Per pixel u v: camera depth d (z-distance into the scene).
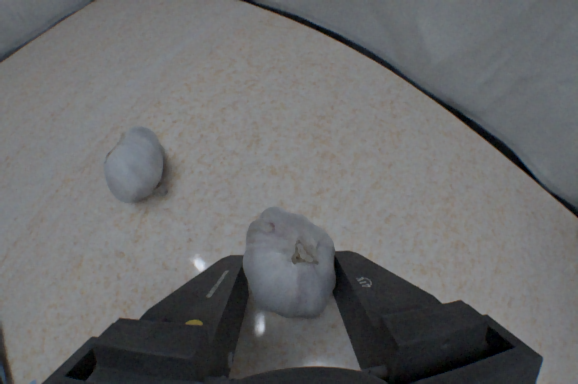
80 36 0.255
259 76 0.222
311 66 0.236
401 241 0.159
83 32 0.260
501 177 0.198
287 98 0.210
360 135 0.198
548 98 0.163
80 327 0.111
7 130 0.172
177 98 0.202
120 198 0.130
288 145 0.187
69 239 0.134
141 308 0.123
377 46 0.252
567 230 0.177
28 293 0.113
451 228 0.167
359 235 0.159
